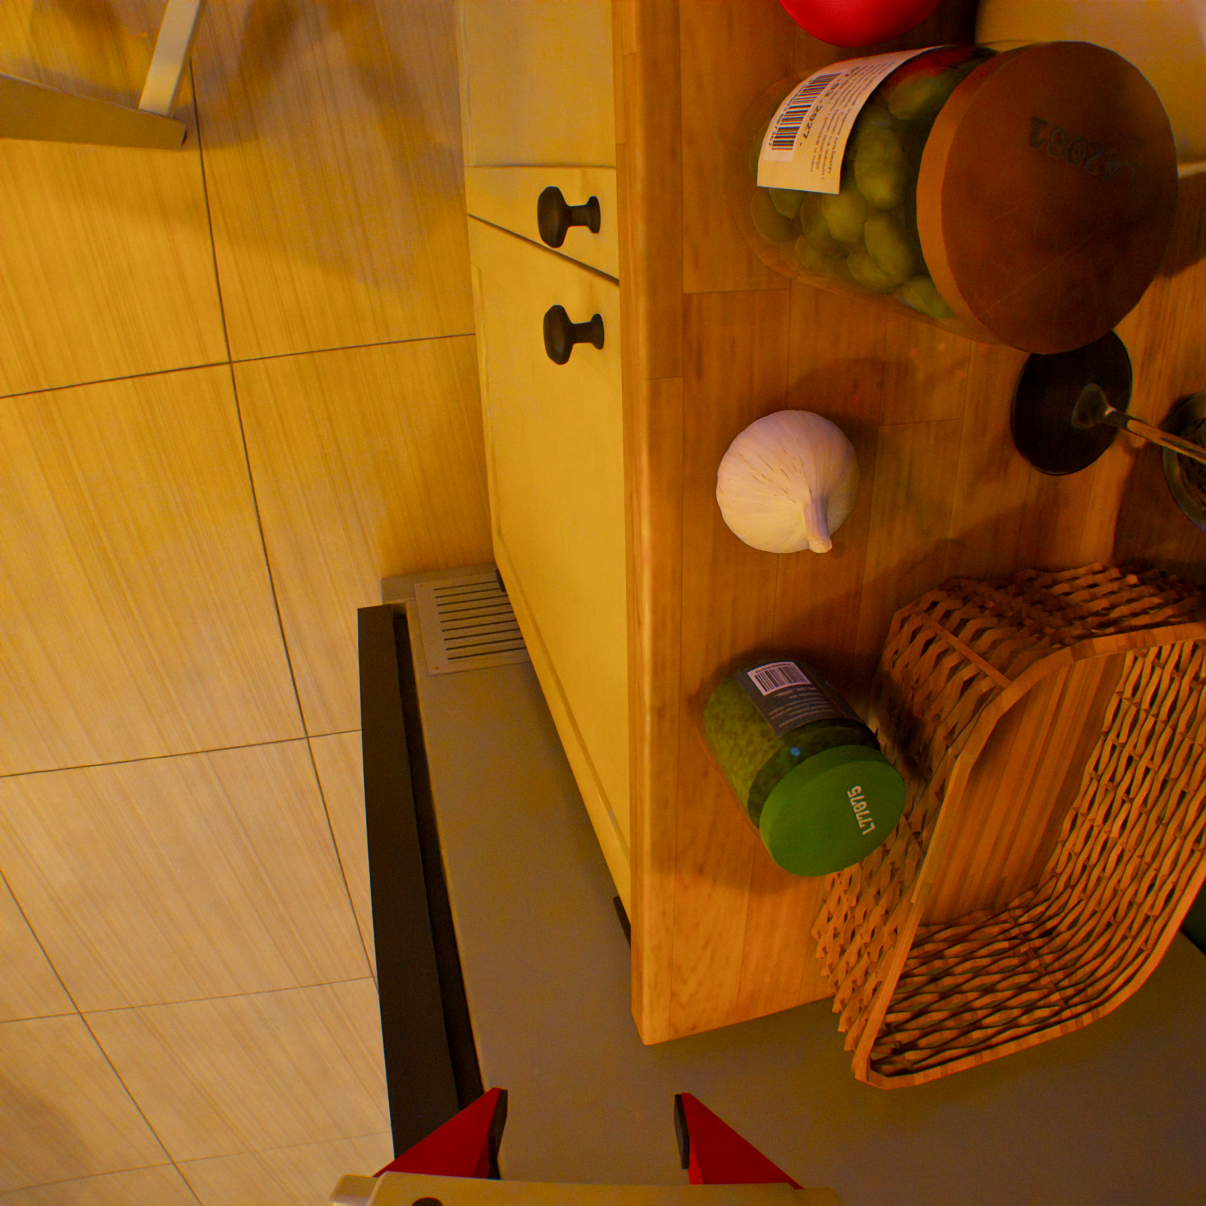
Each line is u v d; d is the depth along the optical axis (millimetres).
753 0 288
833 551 397
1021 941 531
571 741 766
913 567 413
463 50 870
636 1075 548
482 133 840
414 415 1192
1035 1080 515
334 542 1241
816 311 346
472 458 1238
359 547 1253
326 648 1308
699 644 401
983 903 546
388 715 943
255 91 965
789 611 406
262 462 1167
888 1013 485
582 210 439
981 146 192
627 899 618
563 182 506
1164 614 361
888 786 345
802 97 263
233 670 1285
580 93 461
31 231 964
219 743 1332
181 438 1124
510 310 809
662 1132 508
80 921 1418
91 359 1050
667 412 350
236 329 1084
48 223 965
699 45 291
